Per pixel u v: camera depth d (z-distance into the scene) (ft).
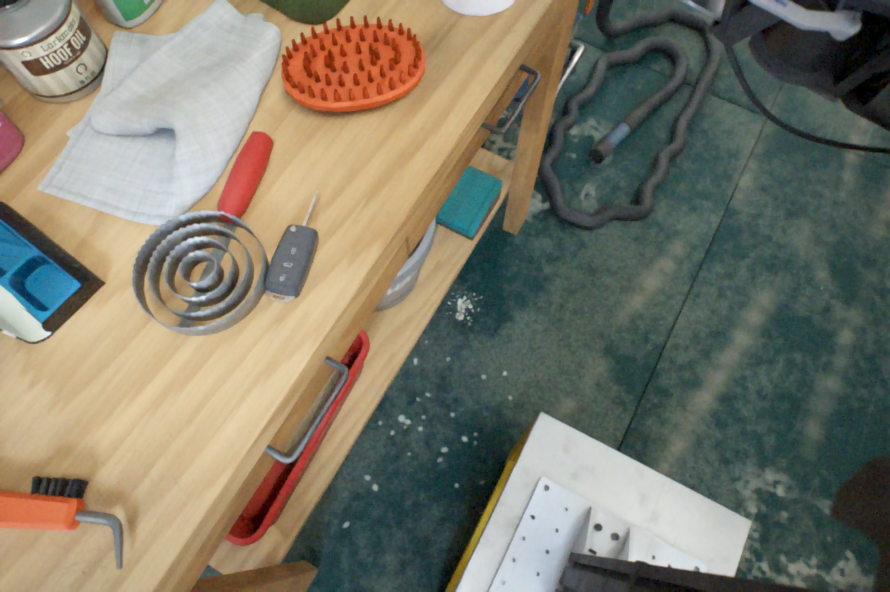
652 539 2.592
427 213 2.329
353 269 1.716
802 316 4.666
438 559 4.009
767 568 3.992
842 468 4.235
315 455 3.624
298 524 3.477
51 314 1.595
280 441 2.037
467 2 2.024
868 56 1.139
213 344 1.631
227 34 1.984
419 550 4.029
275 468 3.586
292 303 1.676
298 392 1.667
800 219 4.989
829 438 4.314
